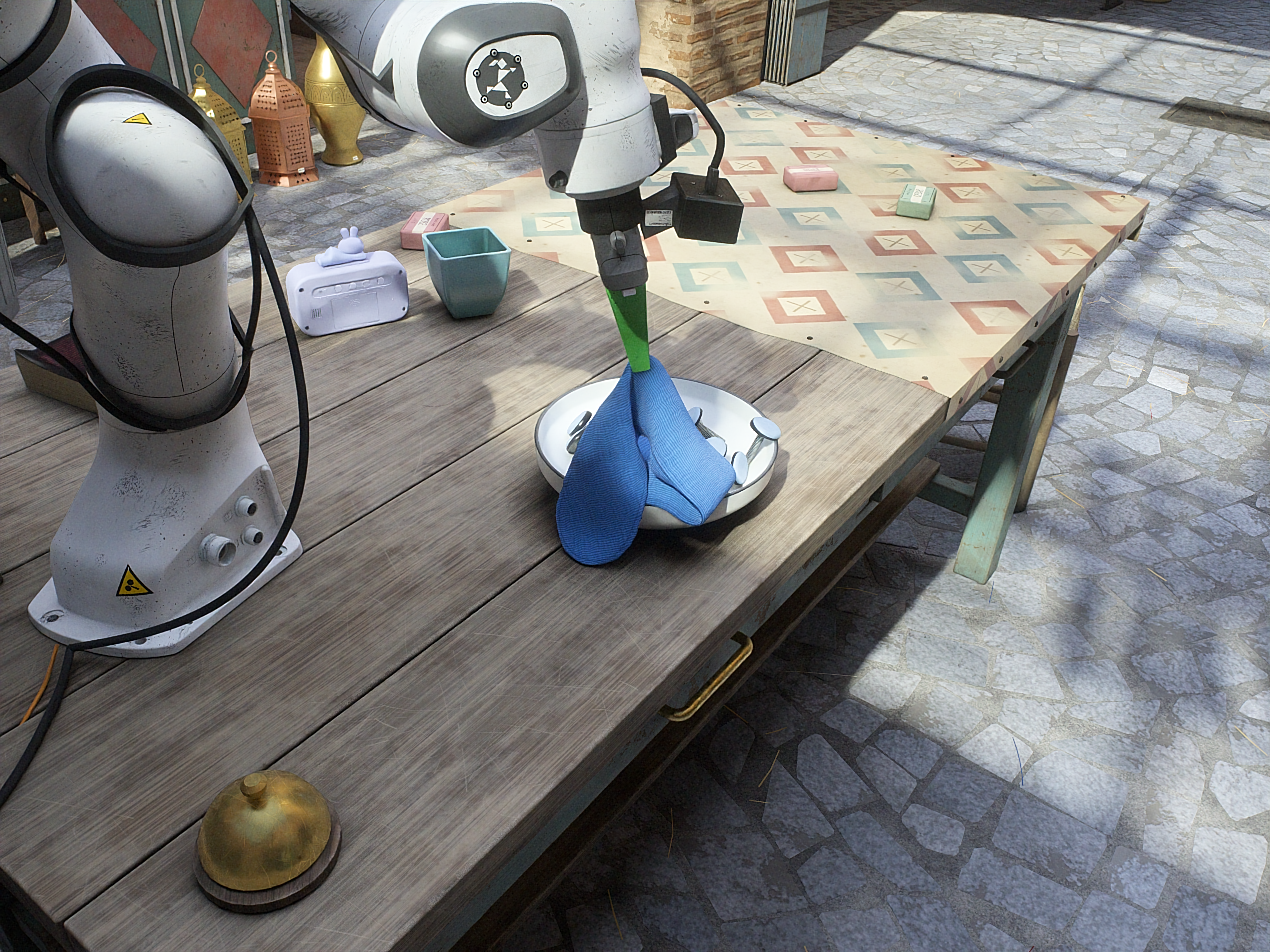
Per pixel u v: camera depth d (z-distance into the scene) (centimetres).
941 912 153.4
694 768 173.2
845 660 195.3
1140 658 198.9
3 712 76.4
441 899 66.0
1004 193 177.1
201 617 83.9
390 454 105.8
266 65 401.7
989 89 539.1
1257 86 569.0
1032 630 204.5
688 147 190.2
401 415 111.9
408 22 67.8
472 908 80.4
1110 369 294.8
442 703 78.9
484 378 119.1
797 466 107.1
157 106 69.5
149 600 81.3
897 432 113.3
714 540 96.5
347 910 64.8
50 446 104.4
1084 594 213.7
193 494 83.3
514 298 136.3
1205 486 248.0
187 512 82.8
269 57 401.5
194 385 80.8
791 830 164.0
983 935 150.7
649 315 134.0
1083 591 214.5
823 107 498.8
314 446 106.4
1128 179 430.6
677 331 130.6
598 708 79.2
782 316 135.1
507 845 70.7
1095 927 152.5
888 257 152.4
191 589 84.4
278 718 77.1
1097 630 204.9
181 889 65.5
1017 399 192.1
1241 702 191.1
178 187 66.4
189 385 80.5
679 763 174.2
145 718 76.5
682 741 151.7
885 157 190.3
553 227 156.4
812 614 205.2
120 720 76.3
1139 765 177.7
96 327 76.1
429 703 78.9
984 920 152.6
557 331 129.3
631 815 165.1
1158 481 248.8
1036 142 467.2
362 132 438.6
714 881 156.0
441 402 114.4
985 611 208.5
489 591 89.5
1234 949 150.8
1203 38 664.8
